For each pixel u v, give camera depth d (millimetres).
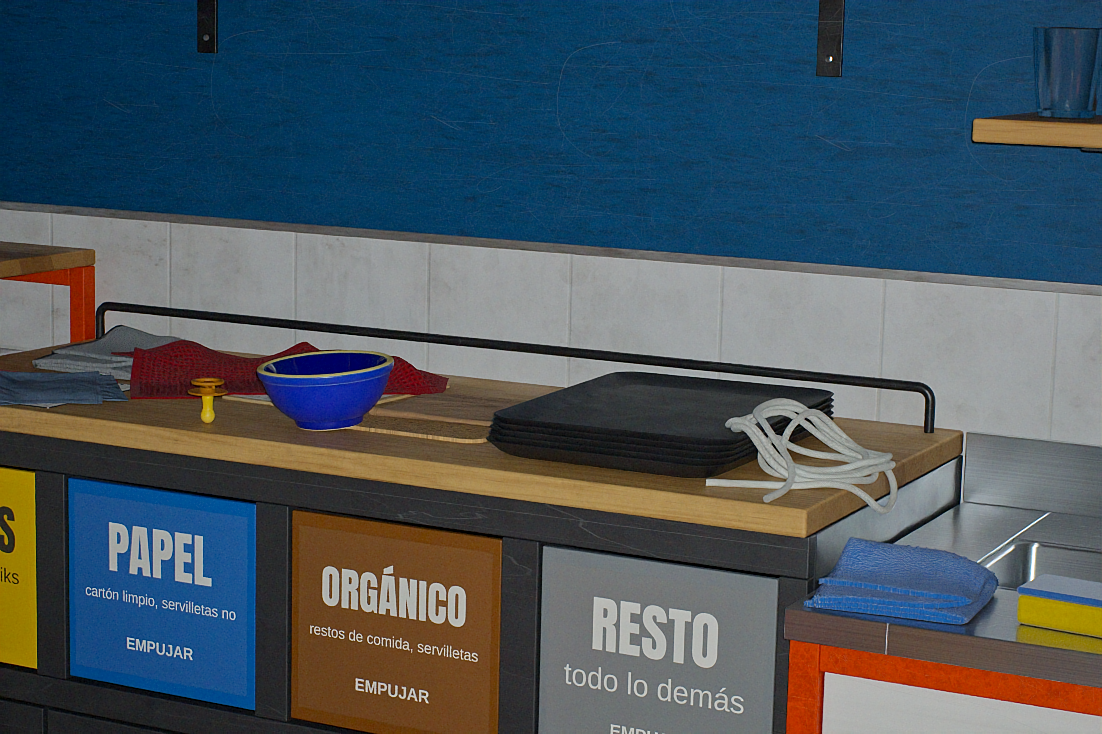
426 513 2363
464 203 2855
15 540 2625
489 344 2812
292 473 2433
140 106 3061
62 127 3126
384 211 2909
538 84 2786
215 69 2999
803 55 2627
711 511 2201
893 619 2083
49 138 3138
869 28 2587
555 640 2317
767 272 2681
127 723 2586
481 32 2813
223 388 2734
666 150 2720
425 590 2380
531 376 2843
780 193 2661
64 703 2619
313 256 2967
